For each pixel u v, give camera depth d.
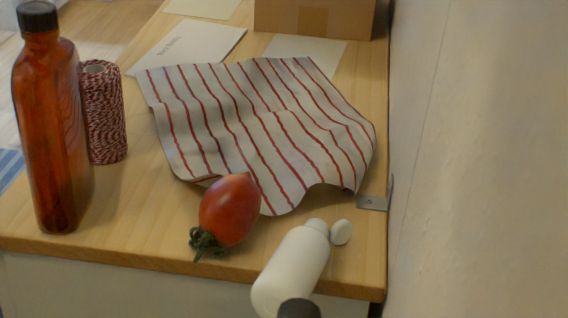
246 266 0.608
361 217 0.679
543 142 0.203
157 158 0.744
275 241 0.639
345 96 0.897
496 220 0.246
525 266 0.205
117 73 0.685
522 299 0.204
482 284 0.255
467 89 0.338
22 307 0.685
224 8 1.135
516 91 0.242
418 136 0.519
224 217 0.589
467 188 0.306
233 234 0.597
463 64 0.360
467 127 0.325
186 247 0.623
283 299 0.508
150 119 0.814
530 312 0.195
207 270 0.614
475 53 0.330
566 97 0.187
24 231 0.628
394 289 0.550
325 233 0.615
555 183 0.187
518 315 0.206
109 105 0.687
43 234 0.626
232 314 0.649
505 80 0.261
